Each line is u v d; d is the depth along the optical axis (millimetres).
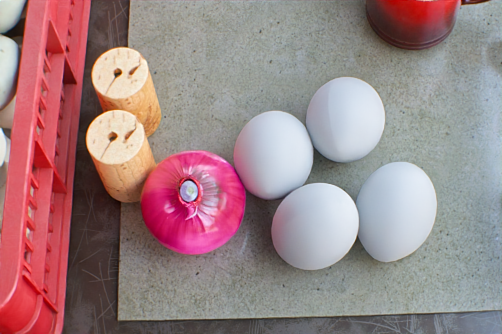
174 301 782
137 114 786
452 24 839
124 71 762
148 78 764
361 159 823
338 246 740
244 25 867
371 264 792
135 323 779
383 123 790
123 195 794
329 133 766
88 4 863
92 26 871
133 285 786
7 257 640
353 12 872
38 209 730
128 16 875
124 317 777
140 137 743
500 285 786
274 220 758
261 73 851
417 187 751
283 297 783
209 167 759
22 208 652
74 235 804
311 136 784
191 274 789
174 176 753
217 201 750
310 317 781
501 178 818
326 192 739
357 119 765
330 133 766
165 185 754
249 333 776
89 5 863
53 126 754
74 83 825
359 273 790
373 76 850
